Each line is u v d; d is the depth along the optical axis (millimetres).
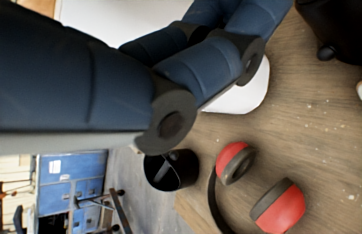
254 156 259
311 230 209
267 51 281
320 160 209
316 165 212
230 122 333
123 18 105
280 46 264
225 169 248
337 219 189
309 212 213
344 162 190
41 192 3292
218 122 359
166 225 1735
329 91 208
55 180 3423
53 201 3480
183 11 137
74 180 3696
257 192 274
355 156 182
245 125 305
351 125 188
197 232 755
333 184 196
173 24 60
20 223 3256
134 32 112
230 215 312
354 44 160
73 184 3702
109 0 97
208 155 374
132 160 2710
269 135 267
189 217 809
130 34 111
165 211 1774
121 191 2870
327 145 205
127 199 2756
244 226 287
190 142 430
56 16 85
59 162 3402
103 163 4056
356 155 182
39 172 3217
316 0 148
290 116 244
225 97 220
